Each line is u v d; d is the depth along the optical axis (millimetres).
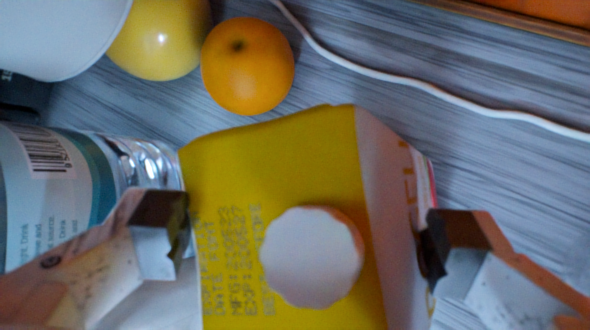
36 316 62
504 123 238
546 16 216
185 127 341
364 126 83
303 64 295
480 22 244
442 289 91
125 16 206
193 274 214
